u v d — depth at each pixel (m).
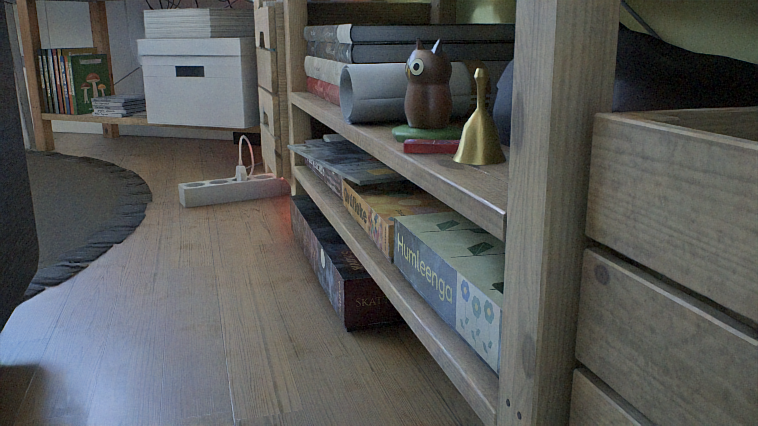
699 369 0.247
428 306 0.560
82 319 0.818
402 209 0.704
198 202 1.346
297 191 1.163
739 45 0.587
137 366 0.701
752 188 0.216
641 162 0.270
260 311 0.839
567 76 0.307
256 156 1.880
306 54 1.105
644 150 0.268
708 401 0.243
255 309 0.845
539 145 0.324
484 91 0.498
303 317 0.820
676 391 0.260
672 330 0.260
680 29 0.657
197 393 0.648
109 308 0.850
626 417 0.294
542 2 0.310
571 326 0.345
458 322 0.492
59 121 2.392
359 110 0.693
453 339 0.500
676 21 0.662
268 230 1.180
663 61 0.460
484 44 0.820
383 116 0.709
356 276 0.767
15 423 0.597
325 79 0.951
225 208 1.330
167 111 1.685
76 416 0.609
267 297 0.883
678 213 0.252
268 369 0.694
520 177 0.346
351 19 1.156
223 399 0.637
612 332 0.300
